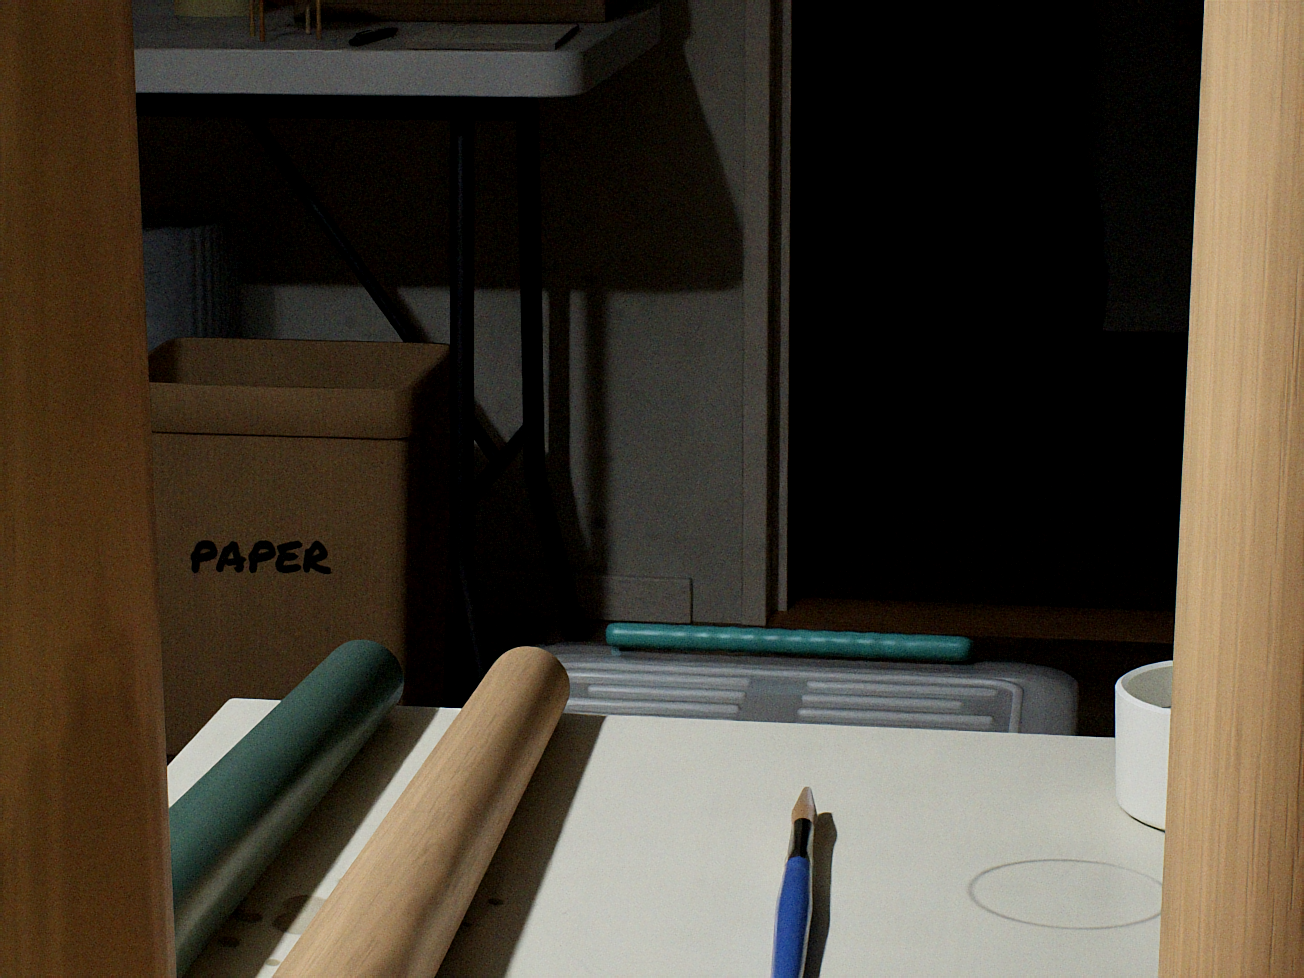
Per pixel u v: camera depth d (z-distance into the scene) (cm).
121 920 32.9
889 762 94.9
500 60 320.5
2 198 31.0
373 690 96.0
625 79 382.2
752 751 96.1
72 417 31.7
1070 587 407.8
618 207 385.4
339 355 356.4
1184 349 560.0
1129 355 556.8
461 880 79.9
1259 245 41.1
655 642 171.2
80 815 32.4
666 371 388.3
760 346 384.4
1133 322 577.5
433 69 321.9
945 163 558.1
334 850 87.9
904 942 80.9
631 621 394.1
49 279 31.4
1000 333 561.0
